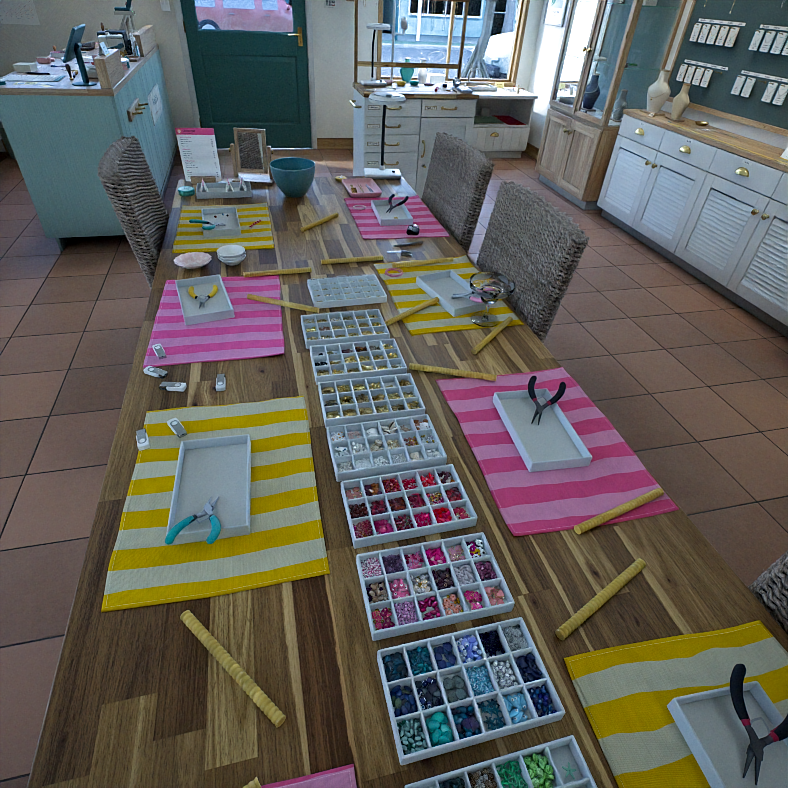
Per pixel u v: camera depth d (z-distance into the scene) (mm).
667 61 3812
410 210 2050
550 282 1335
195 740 605
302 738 612
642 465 994
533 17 5312
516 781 580
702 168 3250
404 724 620
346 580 776
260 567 783
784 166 2748
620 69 3767
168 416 1035
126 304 2829
